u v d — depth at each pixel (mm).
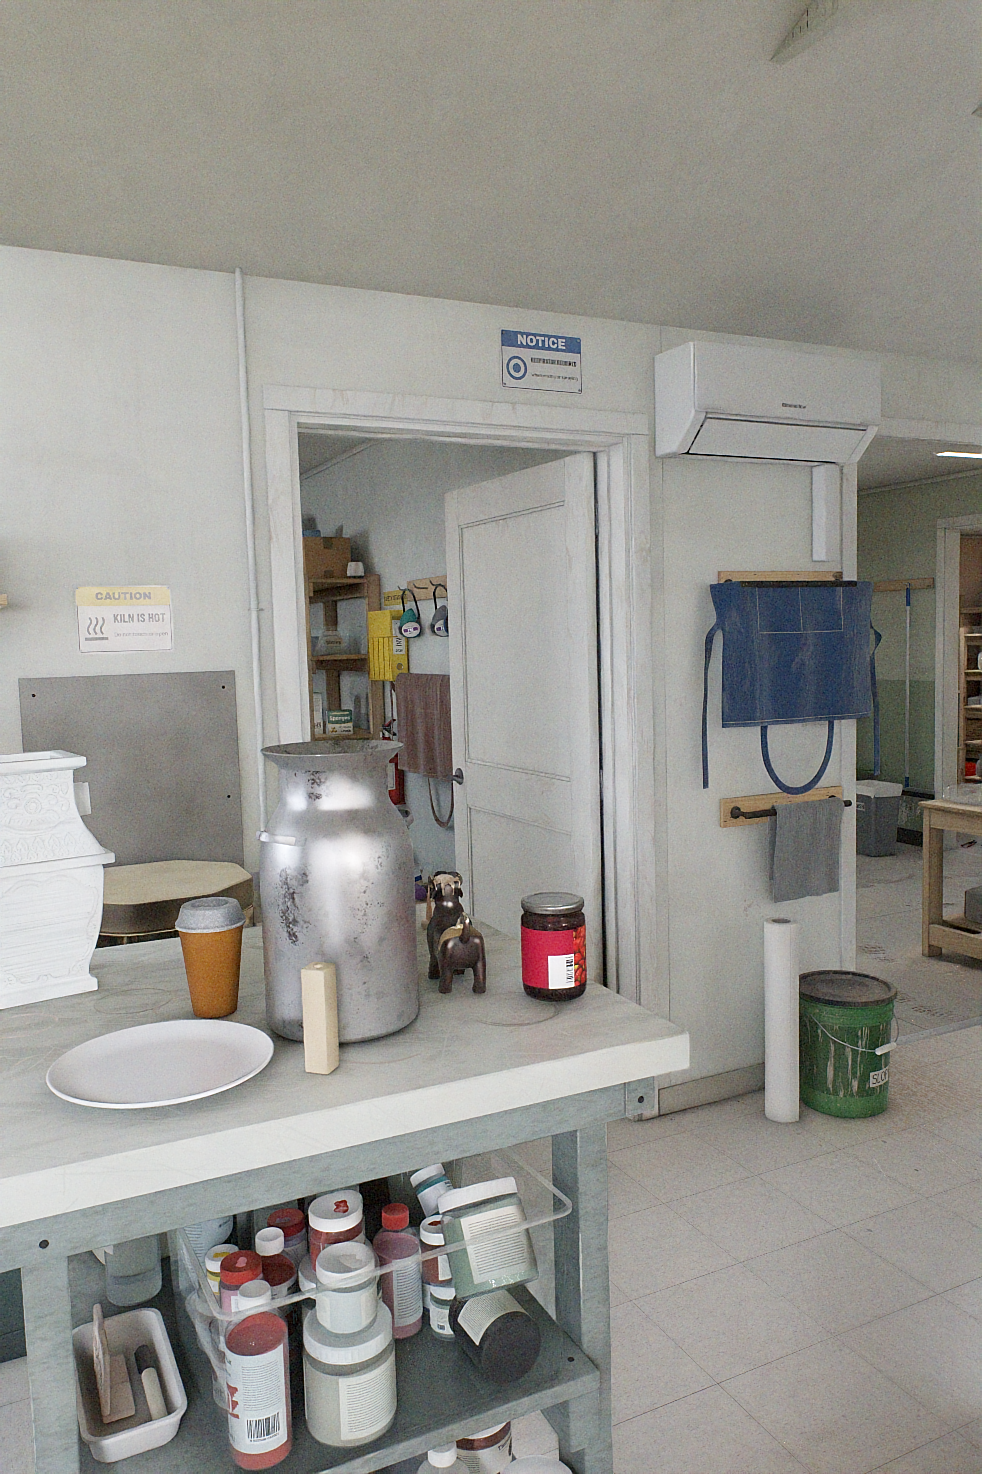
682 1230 2681
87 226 2368
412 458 4705
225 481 2619
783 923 3210
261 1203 984
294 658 2711
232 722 2653
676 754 3263
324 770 1094
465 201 2512
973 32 2320
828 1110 3292
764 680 3266
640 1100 1154
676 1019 3331
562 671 3429
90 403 2474
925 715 7168
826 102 2432
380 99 2194
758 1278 2473
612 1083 1081
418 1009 1173
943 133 2598
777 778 3338
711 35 2199
